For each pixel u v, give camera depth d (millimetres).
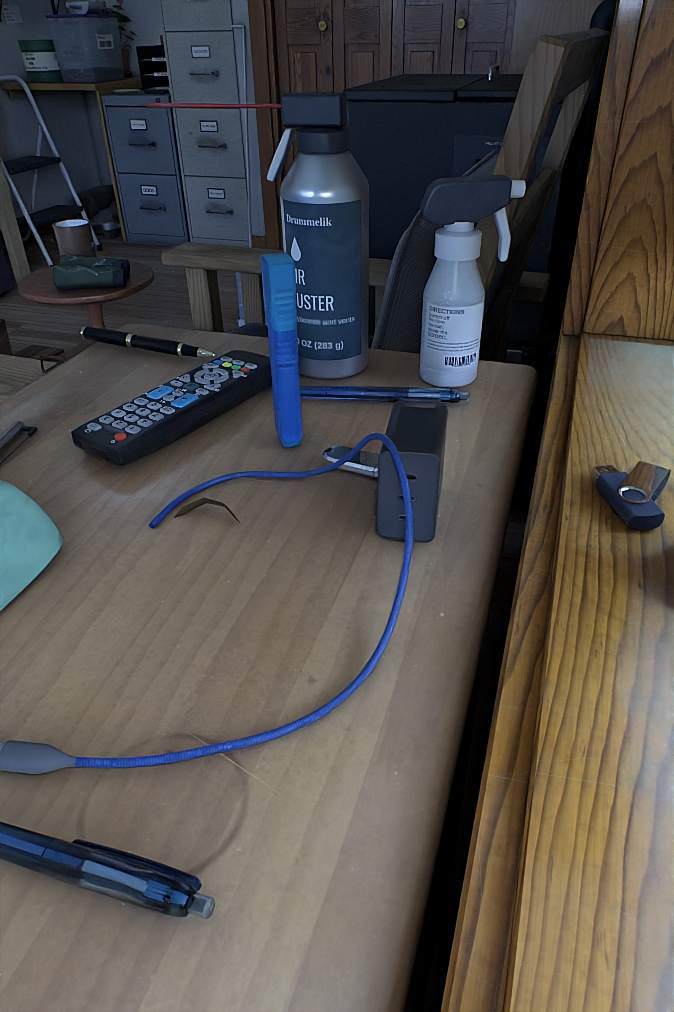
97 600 352
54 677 311
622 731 255
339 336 542
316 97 470
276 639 328
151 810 257
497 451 468
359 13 2950
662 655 285
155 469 456
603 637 294
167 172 3610
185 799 261
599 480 378
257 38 3073
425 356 544
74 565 376
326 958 216
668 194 507
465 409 520
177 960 216
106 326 2816
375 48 3012
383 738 282
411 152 1516
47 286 1545
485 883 217
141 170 3646
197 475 449
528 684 282
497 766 251
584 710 263
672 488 387
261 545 388
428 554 379
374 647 323
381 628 333
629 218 523
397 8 2899
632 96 481
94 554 383
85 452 475
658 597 314
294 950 218
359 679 301
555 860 217
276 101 3210
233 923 225
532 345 1568
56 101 4005
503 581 1499
